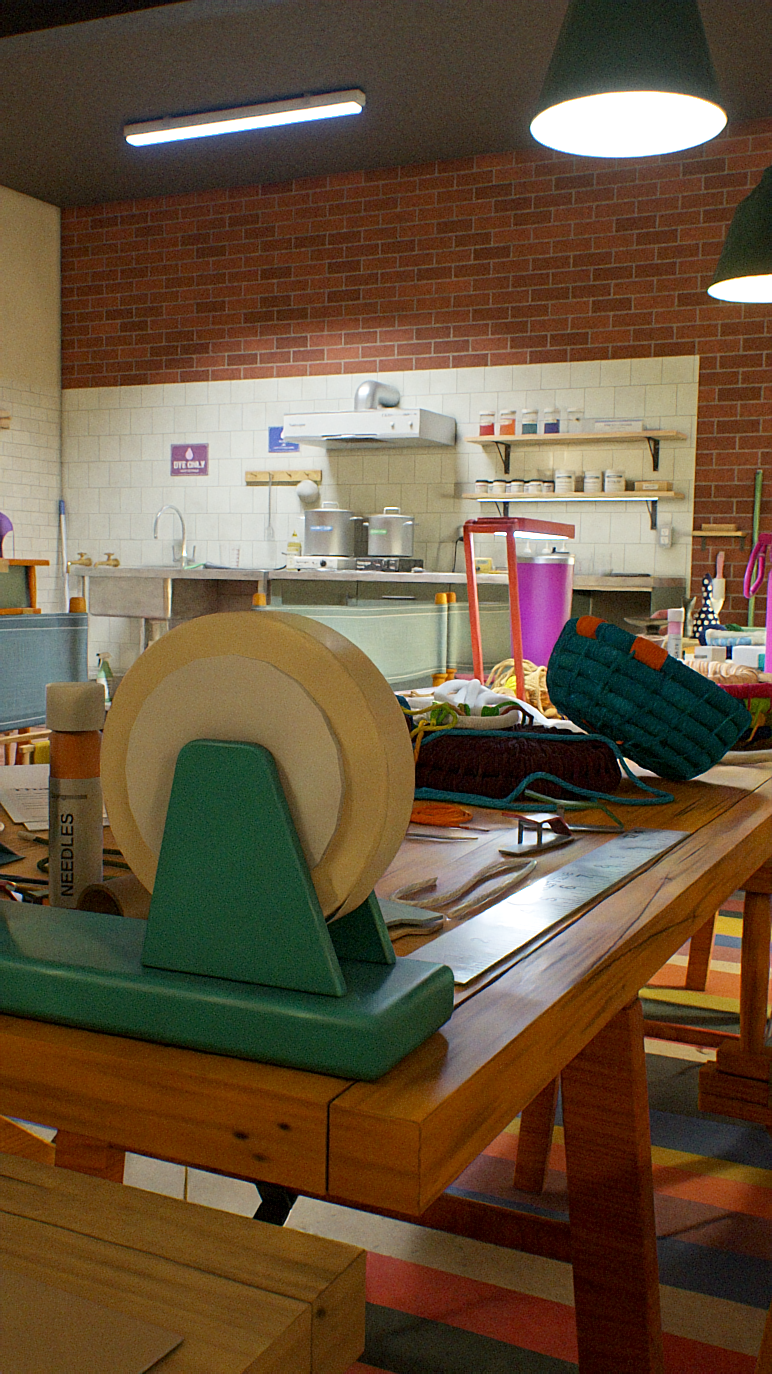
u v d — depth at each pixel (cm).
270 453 735.4
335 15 506.3
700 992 291.3
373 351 703.7
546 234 658.2
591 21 177.0
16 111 620.2
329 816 38.7
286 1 447.5
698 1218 188.7
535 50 536.3
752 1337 159.5
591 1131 76.2
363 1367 152.0
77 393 789.9
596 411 653.5
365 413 658.2
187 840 40.0
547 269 659.2
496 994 45.6
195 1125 38.1
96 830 51.4
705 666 125.8
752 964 120.1
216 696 40.0
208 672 40.0
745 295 300.5
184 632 40.6
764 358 617.1
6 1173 36.0
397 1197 35.4
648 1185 76.2
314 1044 37.6
